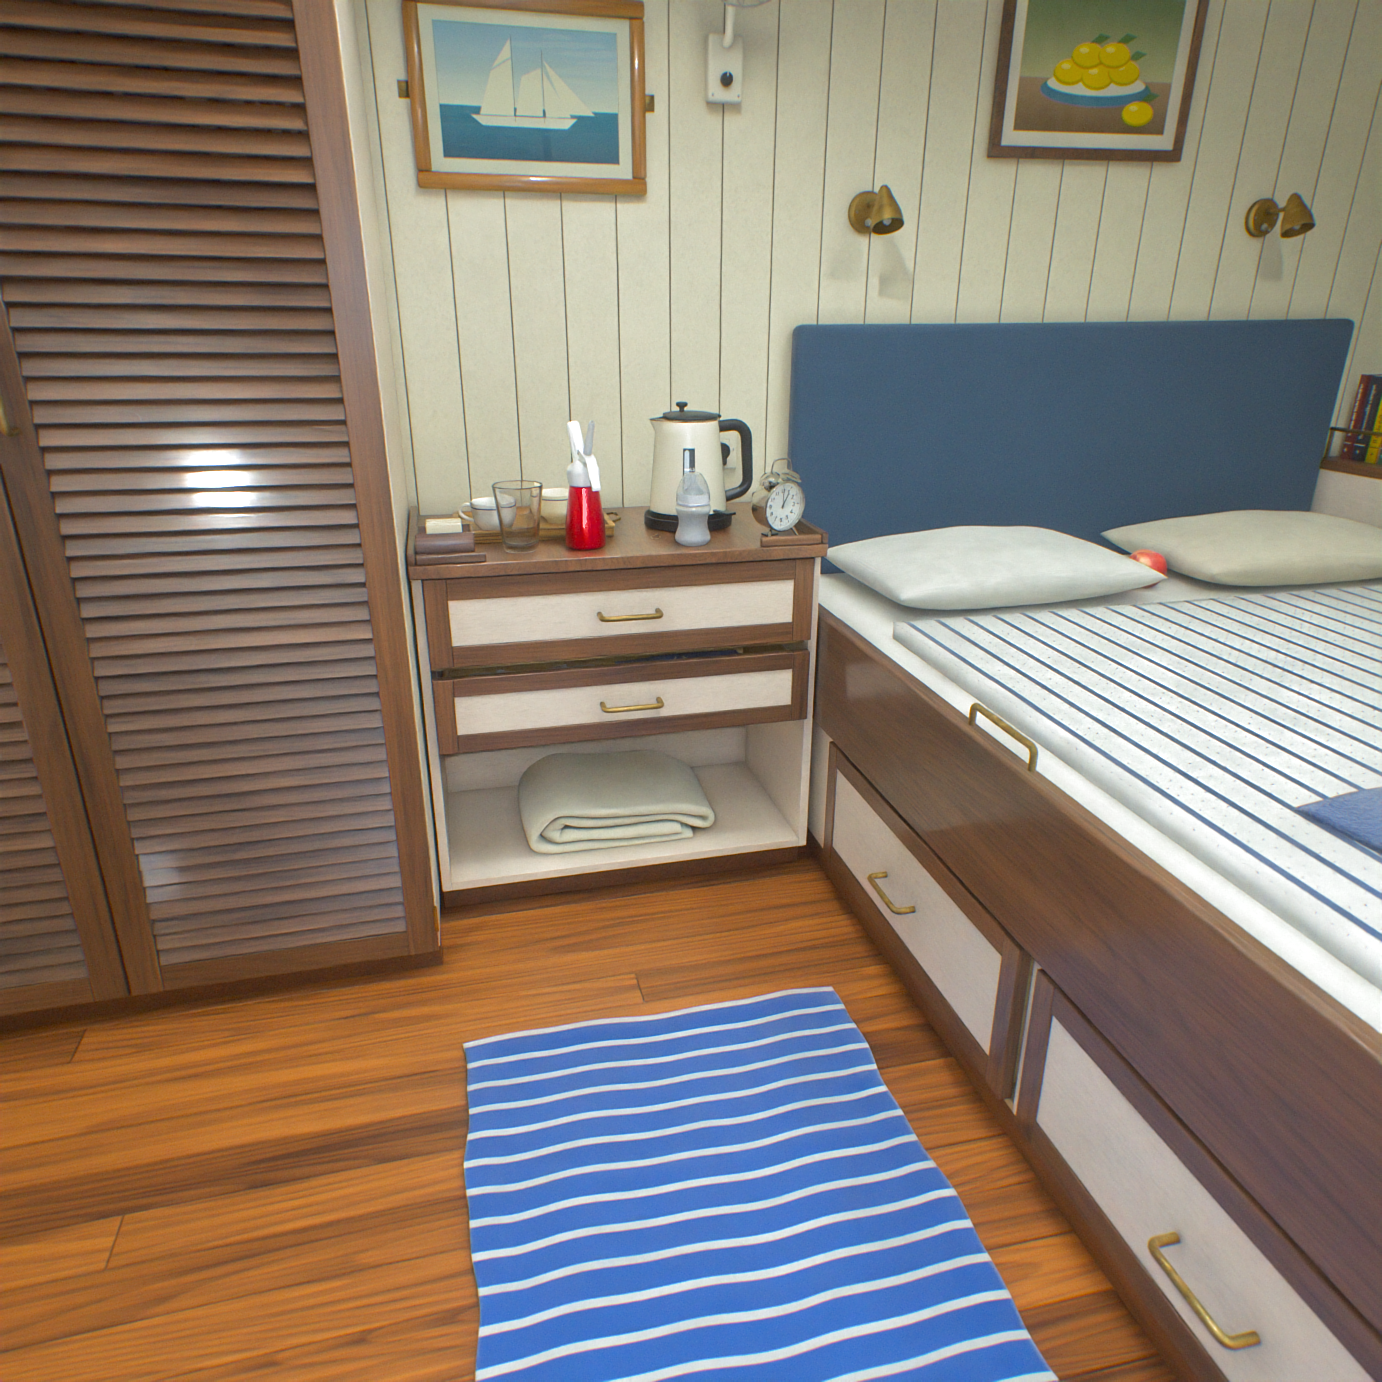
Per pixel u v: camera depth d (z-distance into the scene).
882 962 1.879
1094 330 2.284
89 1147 1.475
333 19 1.273
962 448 2.307
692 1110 1.527
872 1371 1.164
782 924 1.992
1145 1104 1.113
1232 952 0.960
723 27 1.932
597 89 1.911
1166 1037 1.064
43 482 1.376
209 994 1.774
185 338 1.364
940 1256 1.301
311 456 1.449
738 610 1.892
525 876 2.005
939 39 2.034
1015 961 1.353
